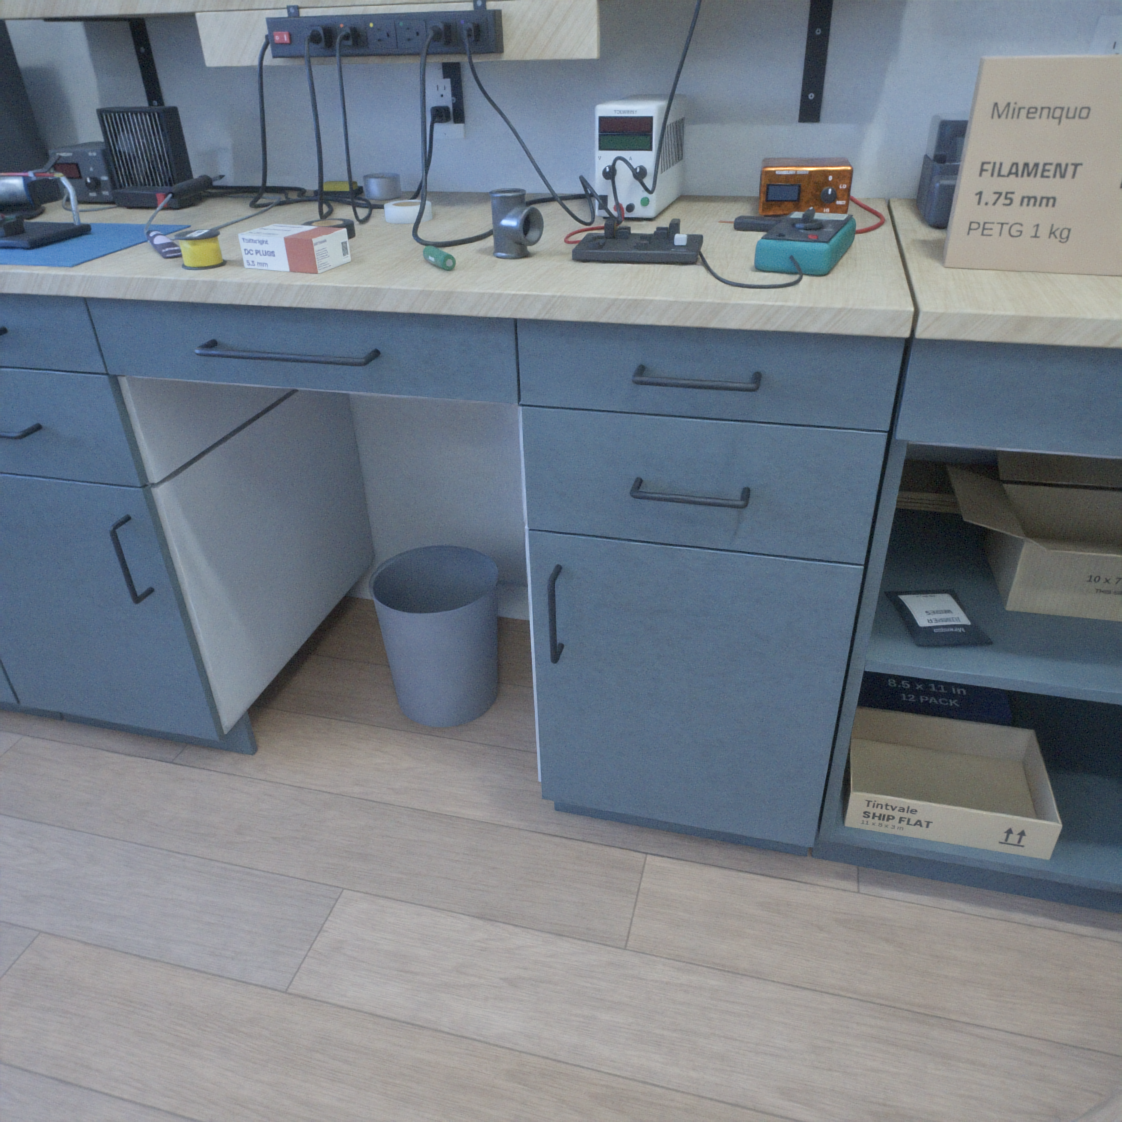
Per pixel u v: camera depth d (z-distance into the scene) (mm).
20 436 1234
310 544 1738
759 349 947
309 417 1681
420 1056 1156
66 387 1217
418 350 1051
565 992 1227
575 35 1174
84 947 1308
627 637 1190
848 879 1375
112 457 1261
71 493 1318
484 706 1717
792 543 1055
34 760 1650
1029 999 1201
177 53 1559
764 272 1002
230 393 1437
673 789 1314
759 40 1327
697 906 1340
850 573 1056
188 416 1343
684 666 1191
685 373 981
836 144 1371
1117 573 1159
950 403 924
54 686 1574
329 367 1094
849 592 1069
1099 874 1230
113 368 1179
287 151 1599
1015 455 1335
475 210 1389
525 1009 1207
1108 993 1205
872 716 1435
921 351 905
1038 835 1234
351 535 1901
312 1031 1189
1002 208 949
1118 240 929
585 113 1440
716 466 1029
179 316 1111
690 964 1258
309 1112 1100
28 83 1659
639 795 1338
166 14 1375
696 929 1307
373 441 1873
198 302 1069
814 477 1005
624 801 1353
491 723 1704
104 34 1575
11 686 1613
